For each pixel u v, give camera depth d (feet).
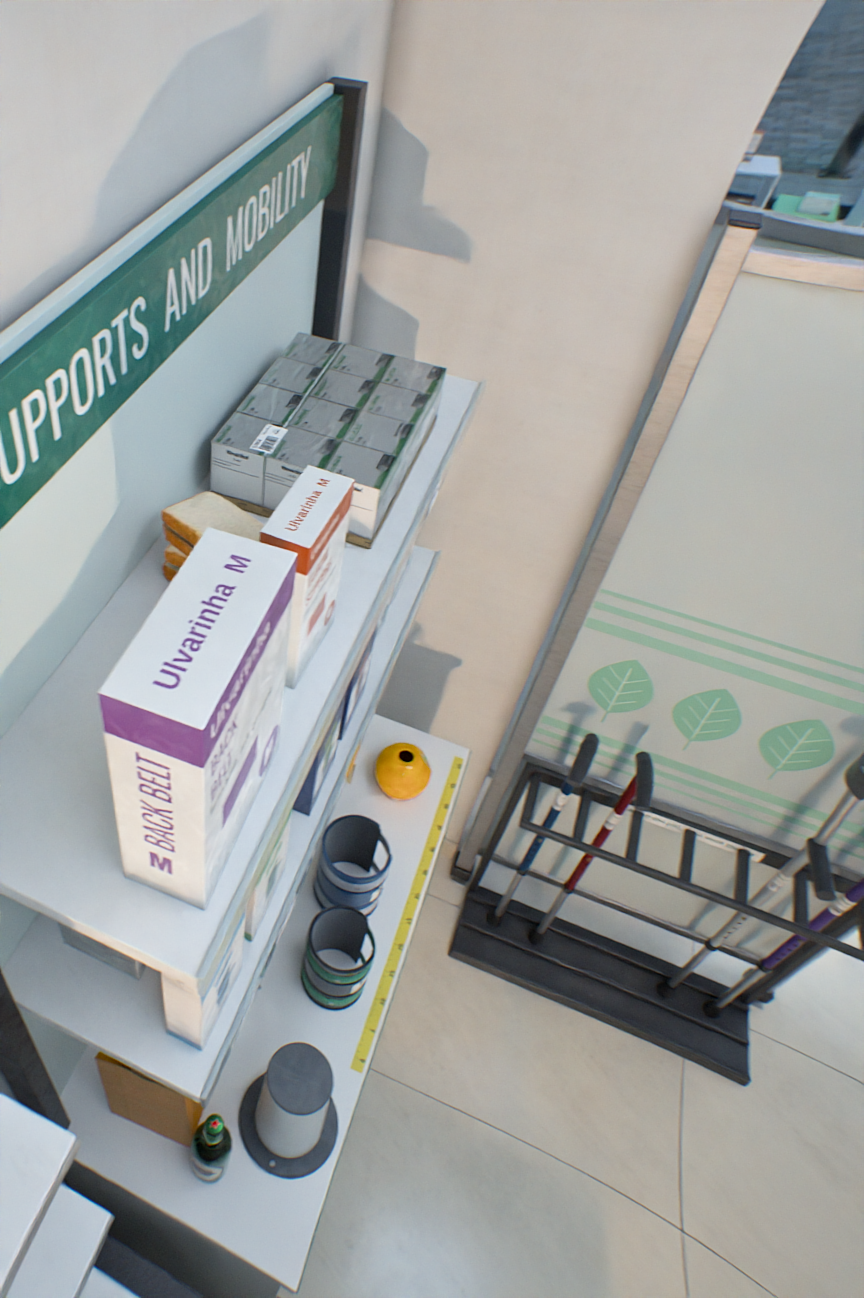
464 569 5.946
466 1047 7.131
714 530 4.841
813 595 4.834
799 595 4.871
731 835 6.177
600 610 5.538
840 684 5.128
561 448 5.050
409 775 5.369
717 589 5.075
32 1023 3.630
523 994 7.431
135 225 2.481
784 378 4.163
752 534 4.757
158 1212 4.354
